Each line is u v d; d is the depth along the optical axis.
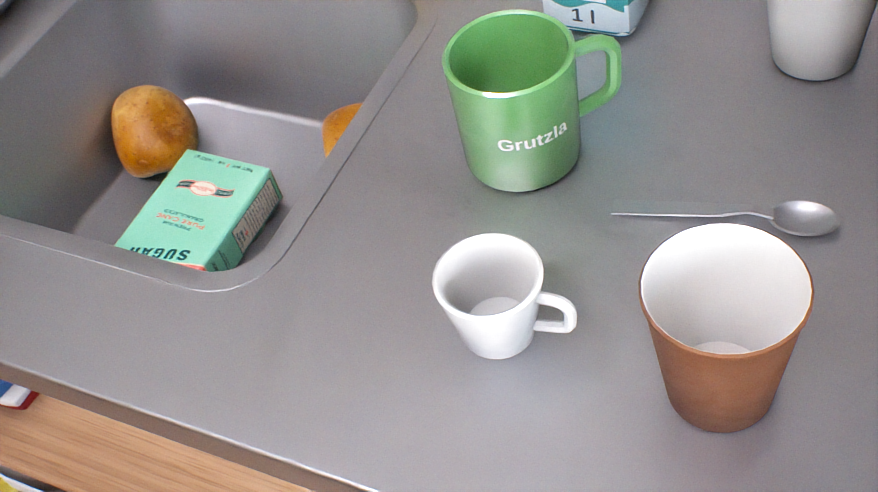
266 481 1.067
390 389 0.619
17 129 0.898
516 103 0.636
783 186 0.669
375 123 0.768
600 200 0.686
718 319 0.585
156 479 1.089
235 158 1.006
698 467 0.557
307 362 0.641
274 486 1.062
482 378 0.614
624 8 0.761
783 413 0.569
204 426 0.623
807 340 0.595
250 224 0.916
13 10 0.938
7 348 0.686
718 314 0.583
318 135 1.008
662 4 0.801
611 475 0.562
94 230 0.974
